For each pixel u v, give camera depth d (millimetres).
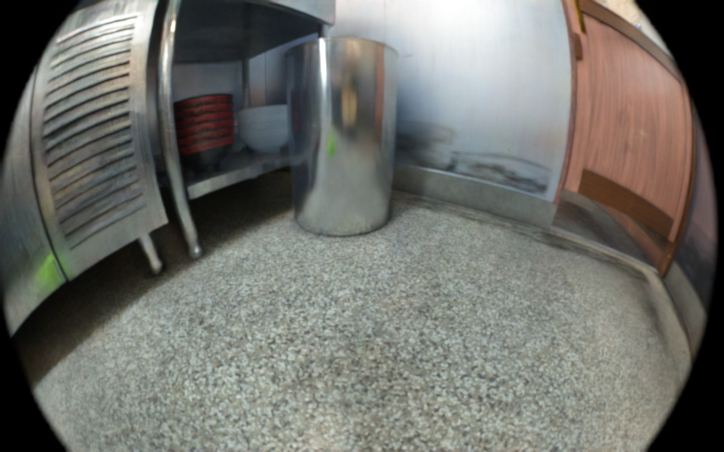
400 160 807
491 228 599
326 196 498
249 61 831
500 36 412
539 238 547
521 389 194
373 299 366
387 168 522
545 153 512
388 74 406
